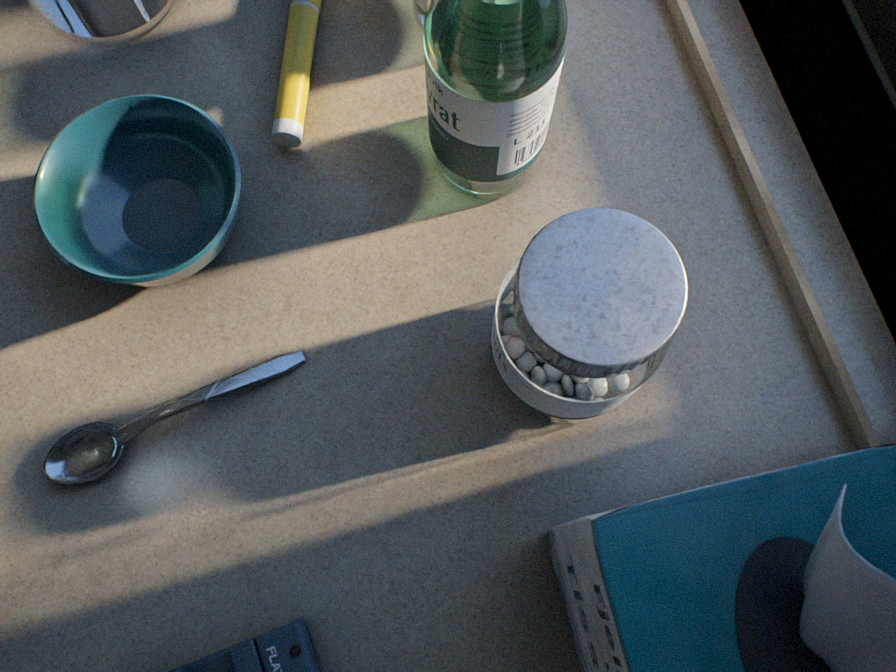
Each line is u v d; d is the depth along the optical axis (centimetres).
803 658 24.1
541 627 36.3
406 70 43.7
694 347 39.5
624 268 29.9
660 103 42.9
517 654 36.1
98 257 39.3
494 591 36.8
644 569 24.9
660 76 43.3
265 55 44.0
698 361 39.3
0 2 45.1
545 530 37.4
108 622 36.7
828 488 25.5
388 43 44.1
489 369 39.4
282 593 36.9
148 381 39.5
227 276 40.8
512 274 35.5
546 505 37.7
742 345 39.5
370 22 44.4
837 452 38.1
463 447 38.4
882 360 37.7
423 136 42.7
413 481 38.1
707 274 40.5
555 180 41.9
